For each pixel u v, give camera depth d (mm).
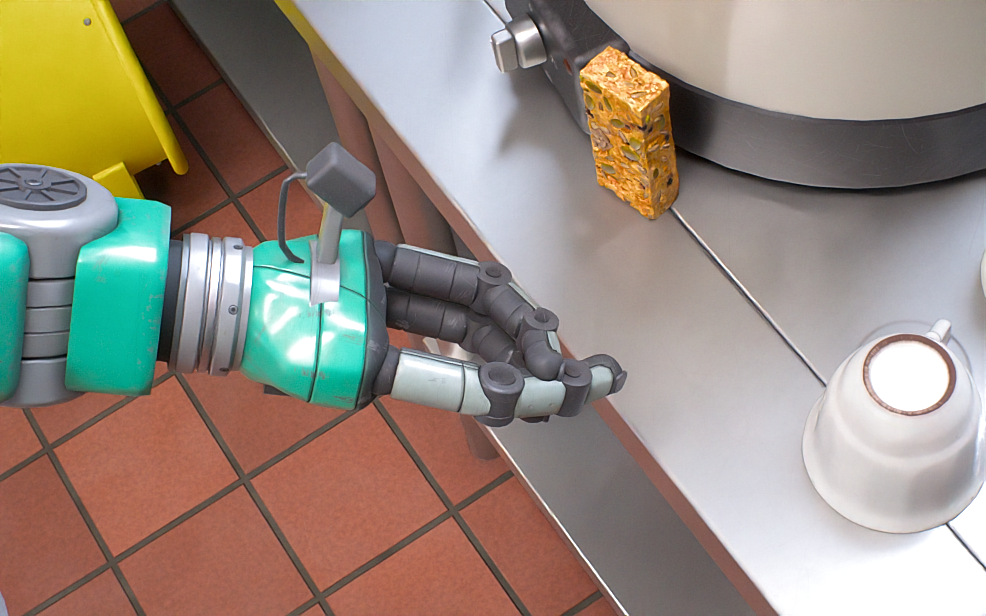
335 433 1677
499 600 1569
